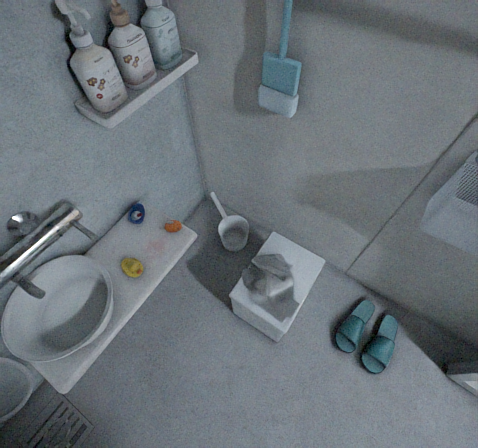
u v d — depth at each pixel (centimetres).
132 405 104.3
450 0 45.9
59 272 84.5
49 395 106.4
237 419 101.6
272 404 103.9
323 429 99.8
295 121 81.4
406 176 73.8
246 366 110.6
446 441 97.9
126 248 95.0
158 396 105.7
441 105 57.2
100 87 62.4
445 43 49.9
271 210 125.4
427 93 57.0
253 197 126.0
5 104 56.5
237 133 100.1
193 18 75.4
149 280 89.1
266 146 96.4
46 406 104.7
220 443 98.1
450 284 94.4
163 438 99.1
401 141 67.5
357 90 64.6
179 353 113.3
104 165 84.4
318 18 58.3
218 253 136.1
